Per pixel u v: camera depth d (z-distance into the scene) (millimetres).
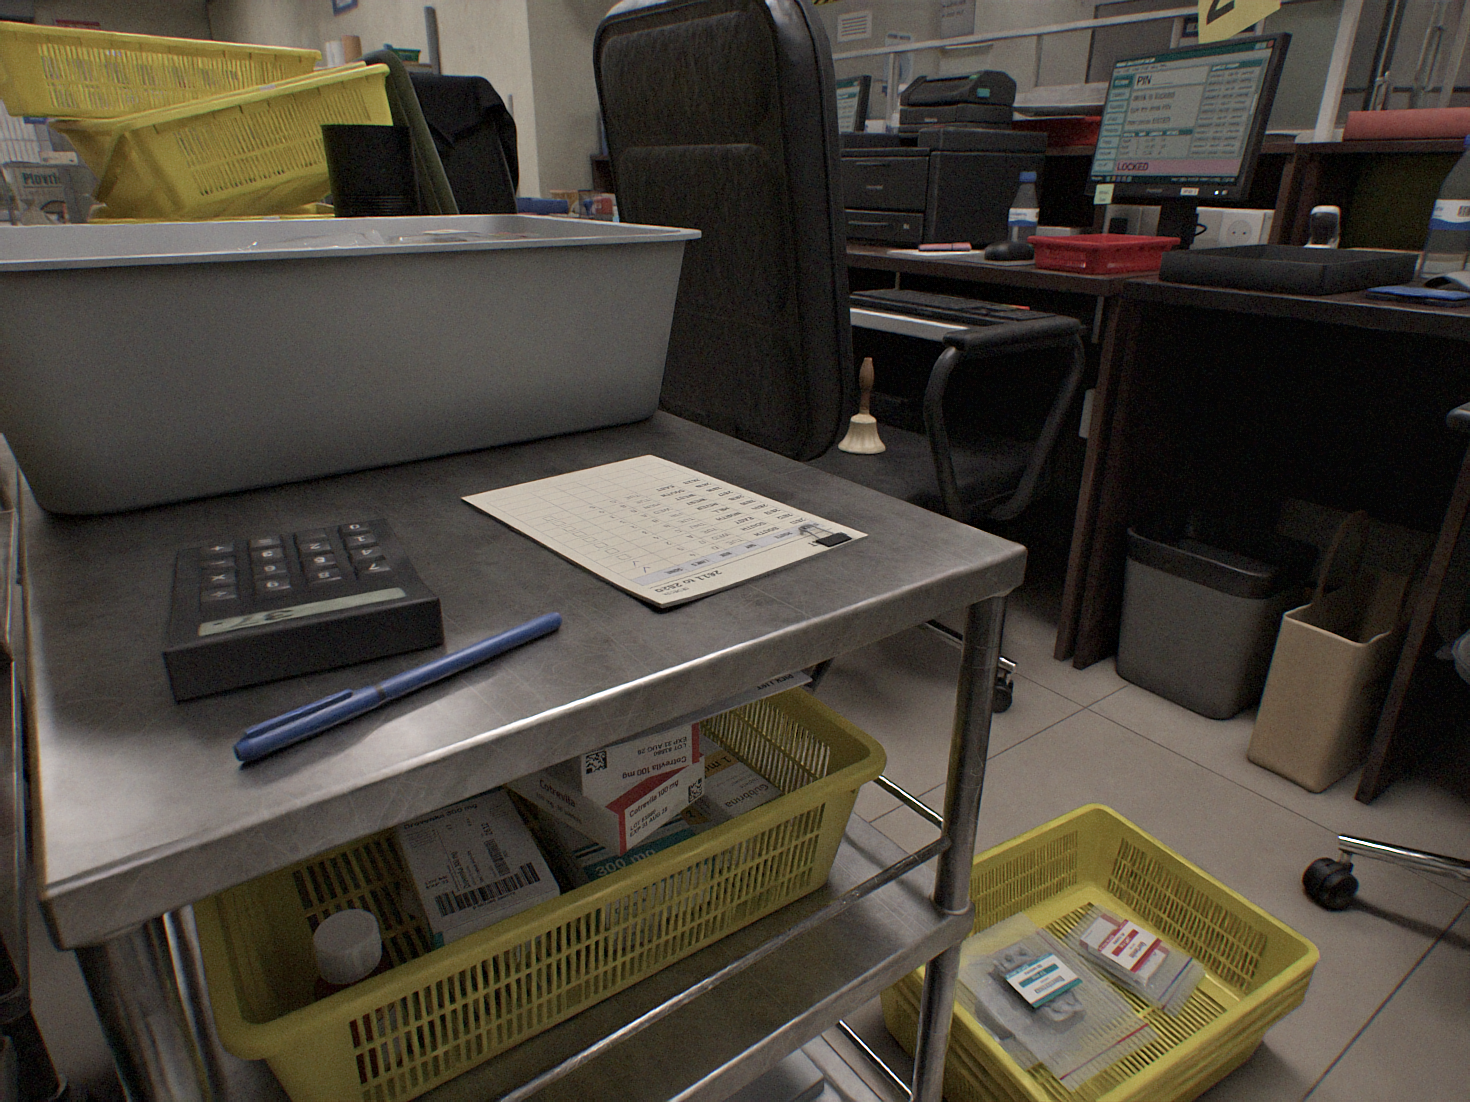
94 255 766
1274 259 1671
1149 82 1824
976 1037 867
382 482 616
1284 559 1683
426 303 611
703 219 1324
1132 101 1866
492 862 574
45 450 523
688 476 624
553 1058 508
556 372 693
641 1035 522
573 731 365
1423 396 1877
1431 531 1918
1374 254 1545
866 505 580
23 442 522
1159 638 1700
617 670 387
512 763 352
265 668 373
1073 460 2626
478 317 637
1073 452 2621
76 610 436
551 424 710
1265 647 1636
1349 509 2035
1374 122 1672
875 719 1657
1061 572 2270
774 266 1235
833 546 510
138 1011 298
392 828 679
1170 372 1672
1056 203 2442
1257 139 1618
